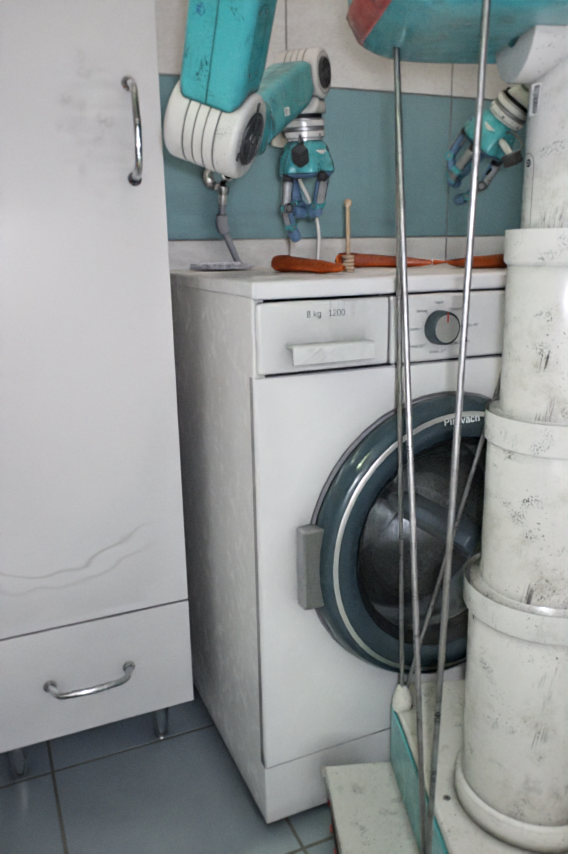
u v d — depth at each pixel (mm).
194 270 1312
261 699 1053
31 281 1006
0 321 1000
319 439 985
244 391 967
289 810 1112
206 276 1077
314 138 1022
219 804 1161
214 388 1091
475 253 1689
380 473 983
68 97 974
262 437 949
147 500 1148
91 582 1140
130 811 1150
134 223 1045
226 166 777
